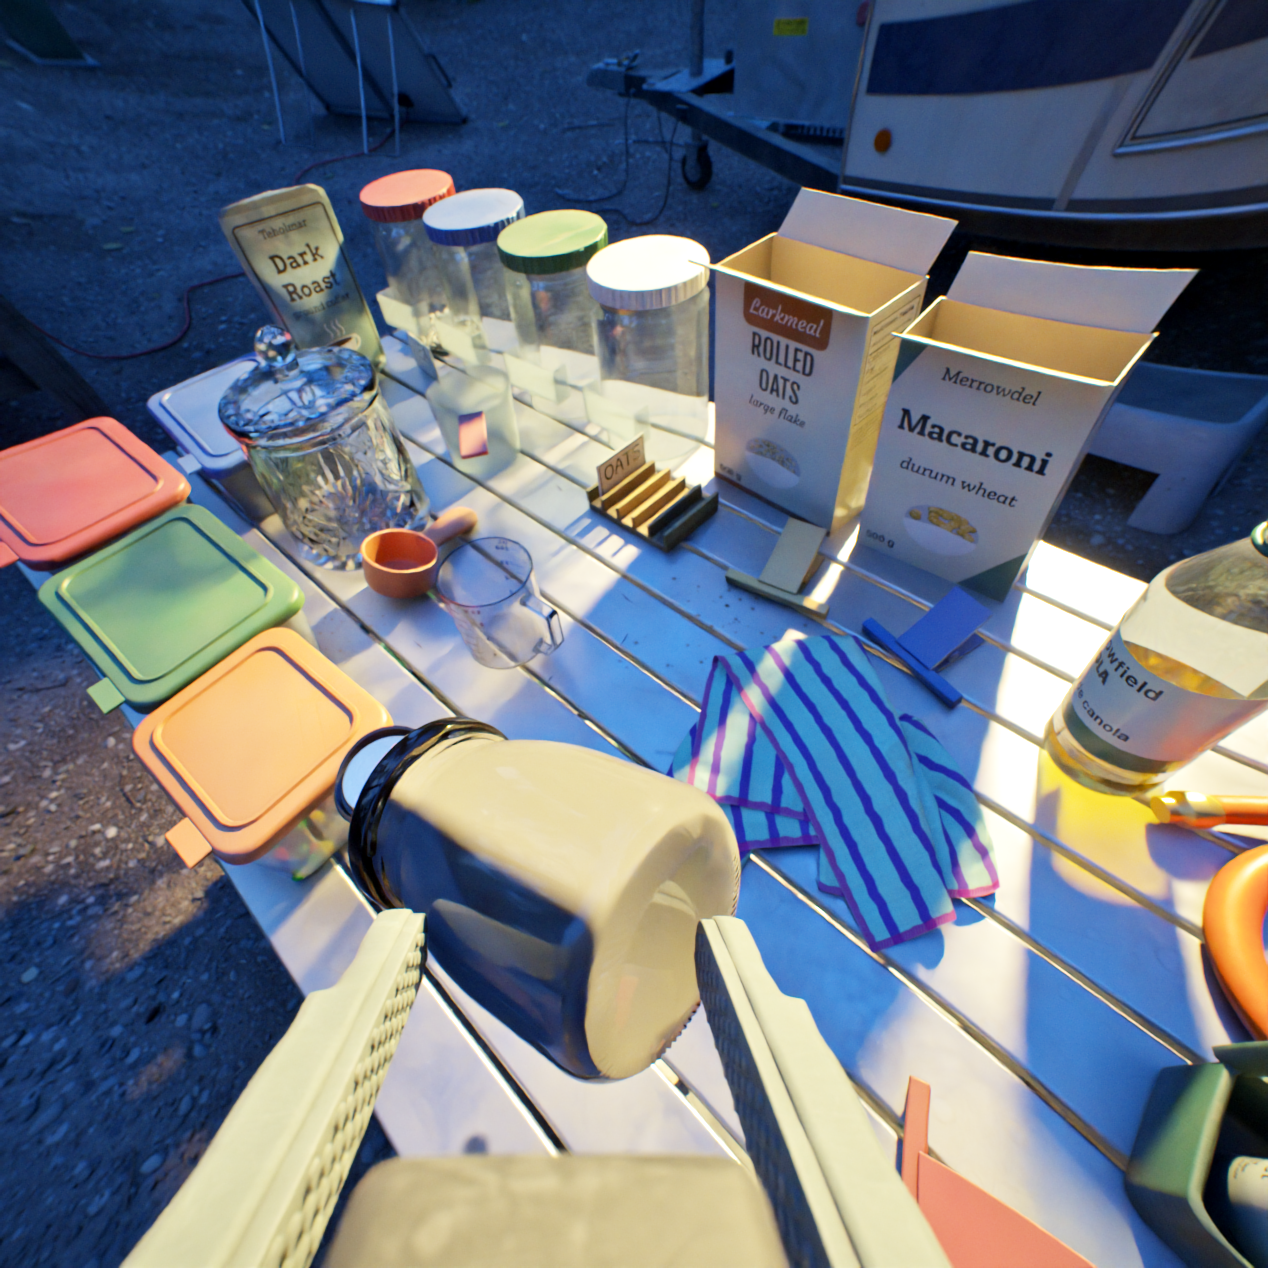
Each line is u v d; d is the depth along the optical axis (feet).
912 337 1.389
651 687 1.652
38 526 1.909
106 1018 3.613
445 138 12.683
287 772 1.306
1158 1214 0.996
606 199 10.001
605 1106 1.137
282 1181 0.298
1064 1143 1.072
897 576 1.792
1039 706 1.514
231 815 1.260
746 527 1.967
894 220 1.559
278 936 1.369
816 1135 0.327
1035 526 1.514
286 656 1.492
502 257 2.056
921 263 1.517
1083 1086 1.107
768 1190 0.350
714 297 7.782
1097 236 5.356
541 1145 1.114
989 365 1.359
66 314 9.136
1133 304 1.345
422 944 0.514
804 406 1.698
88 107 14.342
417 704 1.693
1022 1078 2.289
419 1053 1.214
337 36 12.370
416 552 1.977
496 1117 1.144
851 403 1.589
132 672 1.524
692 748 1.500
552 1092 1.157
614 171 10.675
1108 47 4.738
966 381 1.409
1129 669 1.160
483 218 2.203
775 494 1.965
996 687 1.555
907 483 1.659
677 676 1.664
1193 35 4.548
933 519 1.676
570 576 1.917
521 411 2.464
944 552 1.718
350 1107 0.349
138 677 1.513
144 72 15.898
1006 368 1.342
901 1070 1.128
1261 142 4.617
